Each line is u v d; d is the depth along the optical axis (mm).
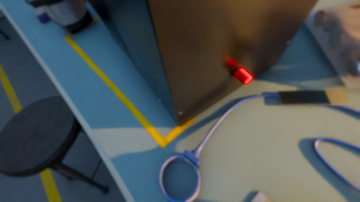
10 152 721
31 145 717
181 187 277
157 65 188
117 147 330
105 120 365
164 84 214
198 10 139
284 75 339
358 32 324
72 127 727
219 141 300
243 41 216
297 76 333
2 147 741
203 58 194
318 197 246
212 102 319
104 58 462
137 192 286
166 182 284
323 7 401
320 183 253
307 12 254
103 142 341
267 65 331
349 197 242
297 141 281
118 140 336
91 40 510
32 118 785
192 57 181
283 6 207
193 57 182
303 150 274
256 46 246
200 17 146
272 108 312
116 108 374
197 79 222
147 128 336
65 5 478
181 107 258
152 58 190
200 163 278
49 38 549
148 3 113
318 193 248
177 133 320
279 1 195
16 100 1567
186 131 319
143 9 126
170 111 308
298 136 284
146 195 281
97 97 400
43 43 542
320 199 245
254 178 266
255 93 331
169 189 279
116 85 407
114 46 478
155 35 136
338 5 396
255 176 267
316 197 246
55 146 696
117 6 198
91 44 501
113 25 321
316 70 333
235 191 263
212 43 182
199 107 301
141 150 318
